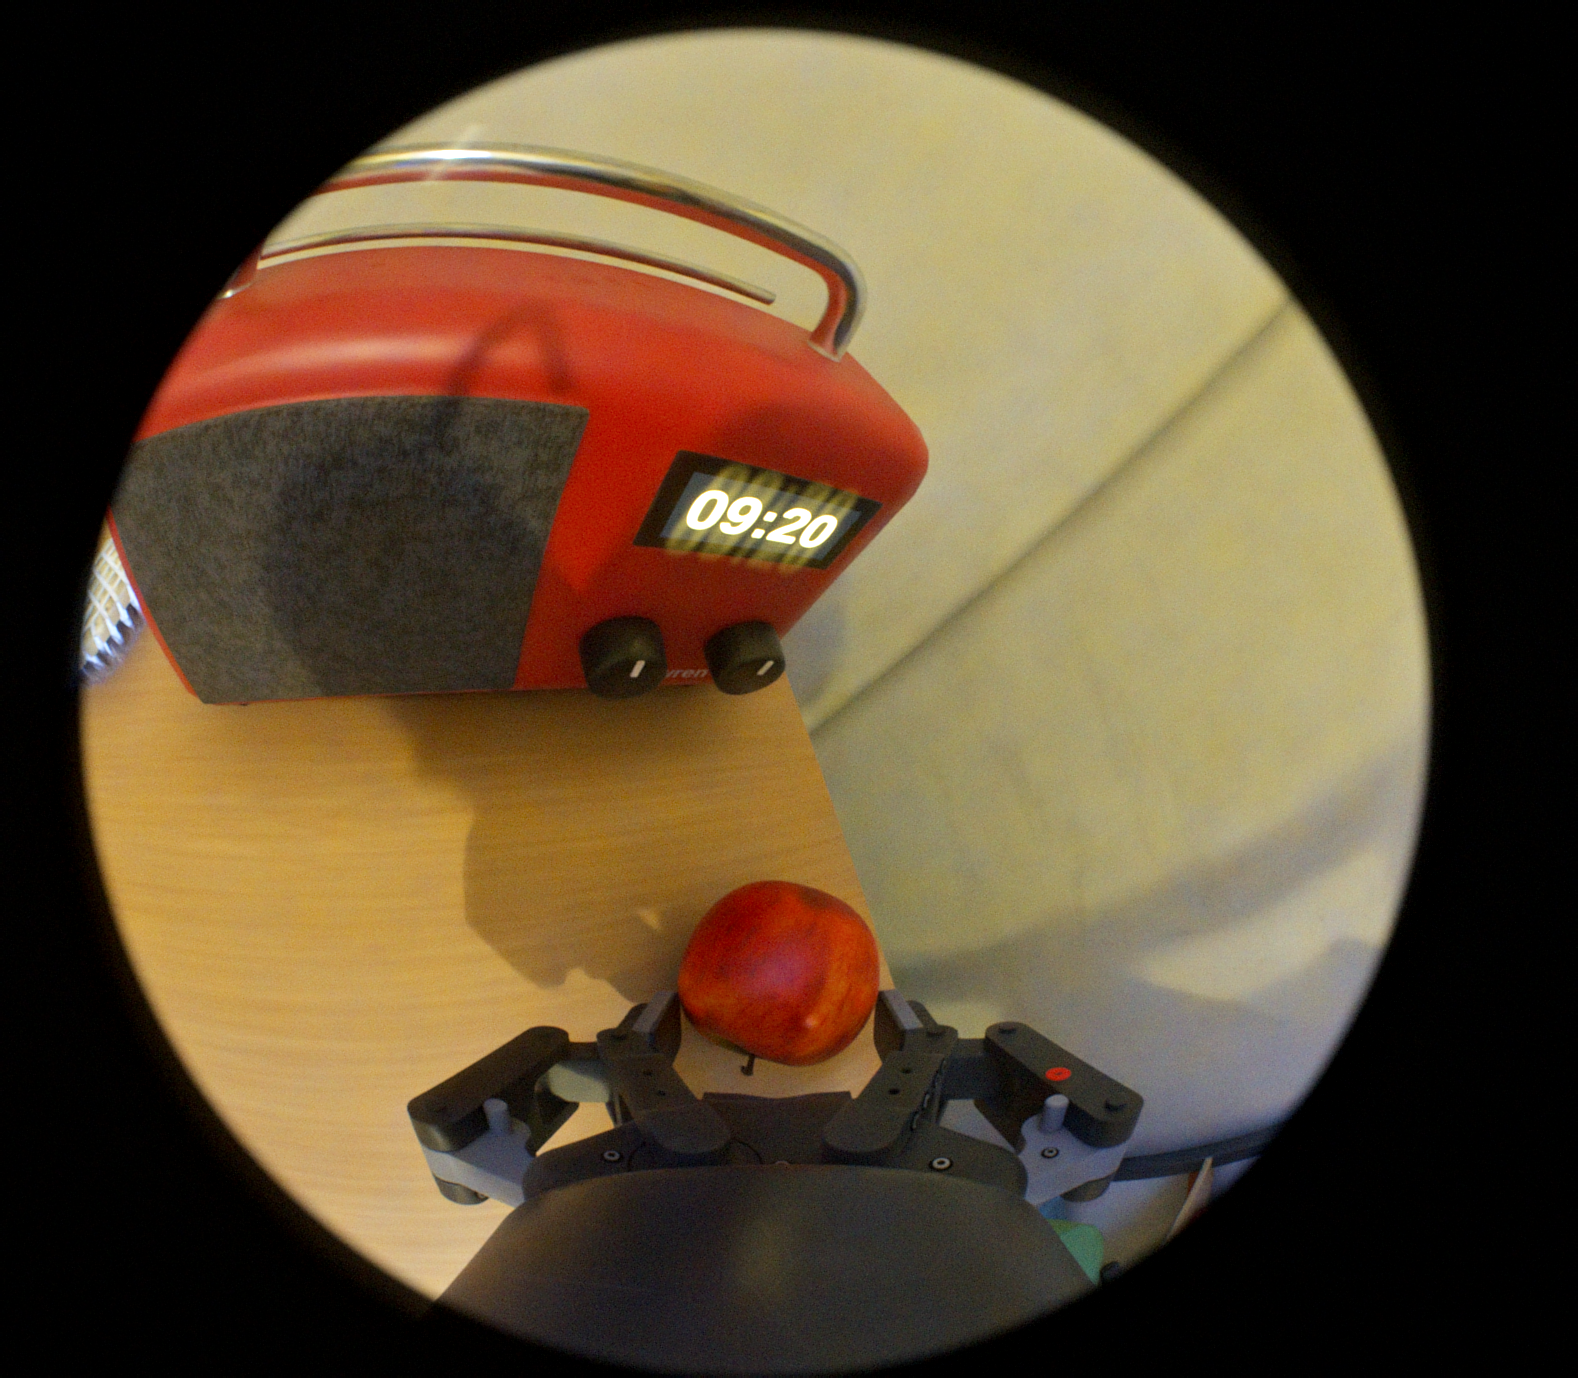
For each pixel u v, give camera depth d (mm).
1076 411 385
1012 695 671
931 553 577
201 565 58
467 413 72
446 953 132
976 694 725
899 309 268
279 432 50
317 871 118
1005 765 683
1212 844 405
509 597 124
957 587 672
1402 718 155
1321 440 205
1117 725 533
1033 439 420
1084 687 573
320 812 128
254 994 79
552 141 105
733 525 131
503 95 59
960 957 732
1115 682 534
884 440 123
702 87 92
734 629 176
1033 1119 63
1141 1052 424
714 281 118
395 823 144
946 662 770
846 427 115
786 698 267
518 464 88
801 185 169
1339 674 250
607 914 170
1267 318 192
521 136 93
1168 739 469
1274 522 308
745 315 115
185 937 66
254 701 110
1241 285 167
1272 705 341
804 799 240
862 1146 52
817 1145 62
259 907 97
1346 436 162
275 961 91
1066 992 558
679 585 149
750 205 75
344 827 131
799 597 175
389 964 119
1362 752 216
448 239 137
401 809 147
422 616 115
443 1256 56
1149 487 456
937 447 413
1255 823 354
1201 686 428
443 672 140
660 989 164
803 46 63
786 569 158
